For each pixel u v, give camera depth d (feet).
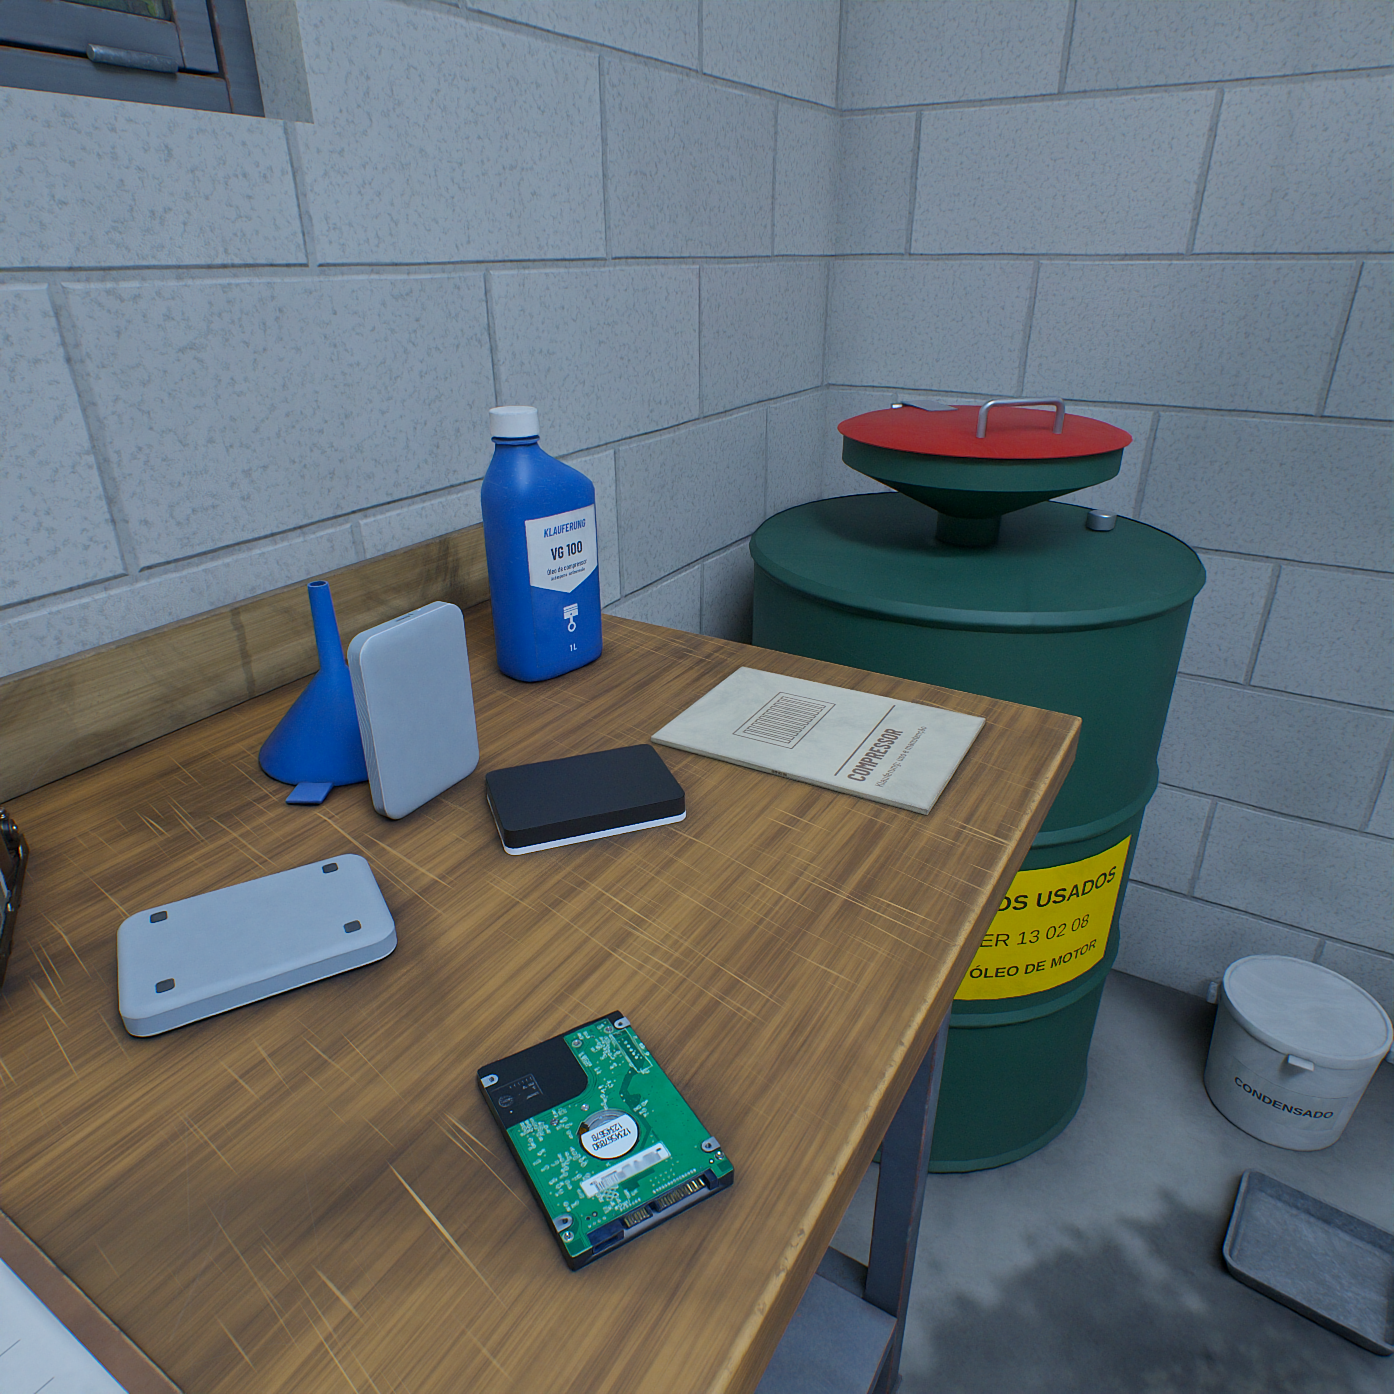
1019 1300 3.951
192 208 2.181
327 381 2.584
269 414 2.459
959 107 4.493
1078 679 3.417
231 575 2.467
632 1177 1.190
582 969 1.580
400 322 2.748
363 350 2.661
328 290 2.526
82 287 2.024
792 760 2.188
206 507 2.368
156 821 2.000
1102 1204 4.345
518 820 1.889
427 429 2.922
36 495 2.036
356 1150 1.264
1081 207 4.385
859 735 2.299
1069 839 3.710
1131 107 4.150
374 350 2.692
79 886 1.796
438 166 2.741
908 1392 3.636
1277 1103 4.501
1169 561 3.821
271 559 2.557
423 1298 1.085
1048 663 3.369
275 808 2.044
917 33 4.471
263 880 1.712
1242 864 5.115
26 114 1.872
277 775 2.134
